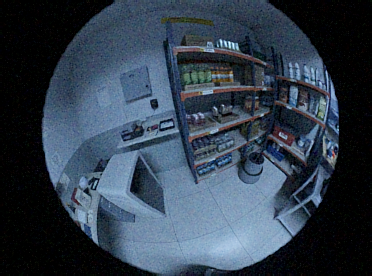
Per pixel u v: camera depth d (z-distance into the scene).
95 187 0.437
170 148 1.405
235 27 0.768
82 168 0.579
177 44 0.803
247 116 1.054
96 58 0.470
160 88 1.003
